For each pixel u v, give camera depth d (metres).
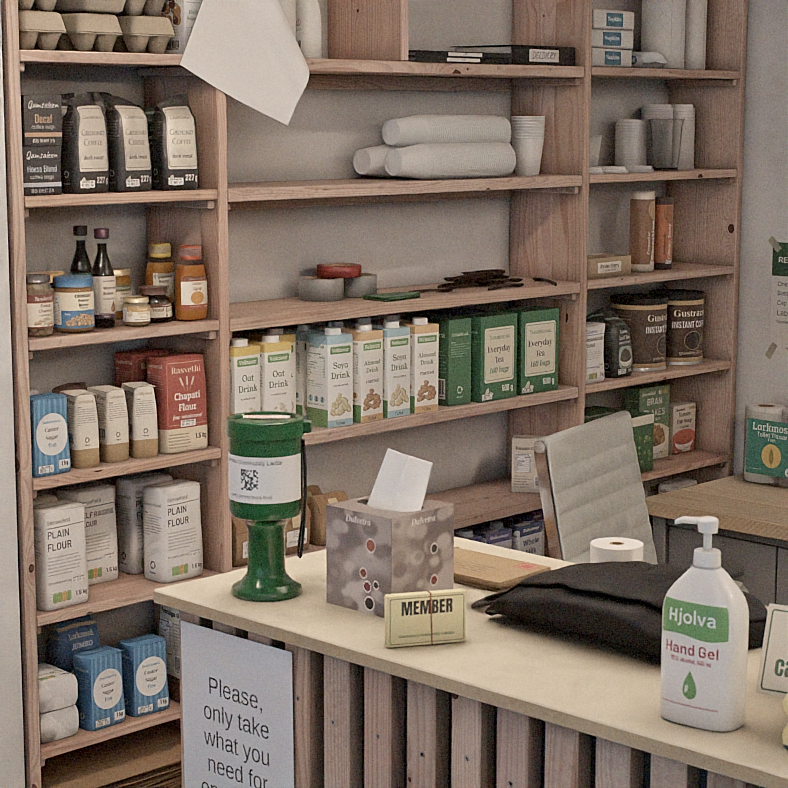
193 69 3.481
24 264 3.254
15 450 3.305
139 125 3.426
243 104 3.887
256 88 3.577
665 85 4.962
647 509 4.153
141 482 3.656
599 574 2.112
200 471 3.697
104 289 3.438
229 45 3.536
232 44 3.540
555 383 4.403
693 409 4.993
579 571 2.158
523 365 4.315
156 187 3.501
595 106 4.753
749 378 4.925
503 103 4.490
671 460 4.878
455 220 4.412
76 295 3.365
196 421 3.603
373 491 2.270
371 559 2.199
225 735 2.271
